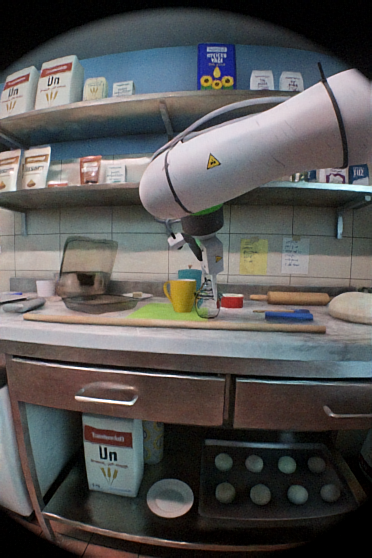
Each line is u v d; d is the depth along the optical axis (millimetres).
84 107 937
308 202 1051
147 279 1251
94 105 928
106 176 1135
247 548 621
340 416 483
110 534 672
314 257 1145
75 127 1091
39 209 1285
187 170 332
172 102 920
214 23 940
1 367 1159
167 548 771
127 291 1247
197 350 537
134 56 1145
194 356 570
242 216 1167
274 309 933
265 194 973
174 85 1140
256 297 1056
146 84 1155
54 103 1007
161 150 386
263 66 1078
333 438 1145
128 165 1207
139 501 801
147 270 1247
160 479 909
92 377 584
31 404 837
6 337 593
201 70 926
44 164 1114
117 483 811
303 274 1158
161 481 878
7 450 712
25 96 1018
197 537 664
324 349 504
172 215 396
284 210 1141
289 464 924
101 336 560
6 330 591
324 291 1133
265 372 554
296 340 530
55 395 603
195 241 616
